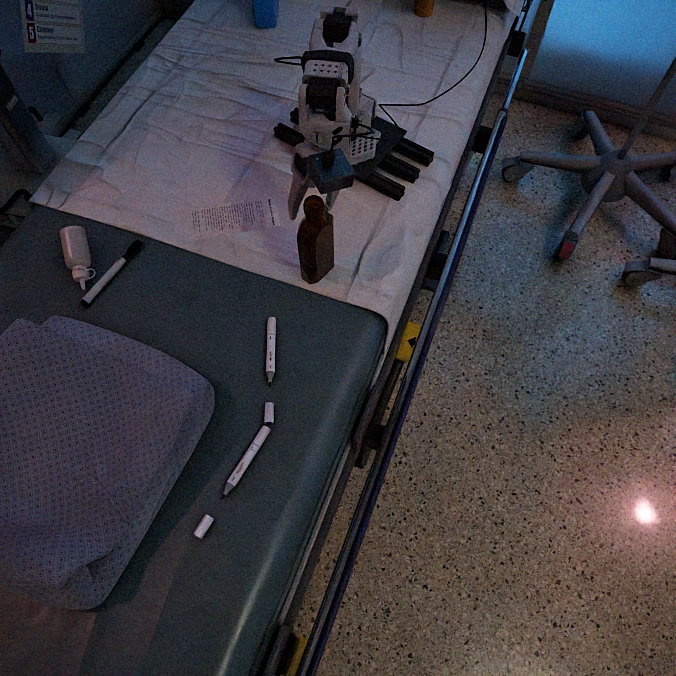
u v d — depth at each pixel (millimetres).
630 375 1481
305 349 790
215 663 612
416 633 1203
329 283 838
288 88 1036
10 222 1443
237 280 844
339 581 774
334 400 757
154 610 636
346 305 823
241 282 842
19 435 704
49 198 915
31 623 629
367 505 818
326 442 738
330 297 828
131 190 923
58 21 1213
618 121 1900
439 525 1307
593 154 1851
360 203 908
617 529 1300
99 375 732
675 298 1592
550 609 1223
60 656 614
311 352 788
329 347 791
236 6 1155
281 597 675
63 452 700
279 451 723
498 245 1678
